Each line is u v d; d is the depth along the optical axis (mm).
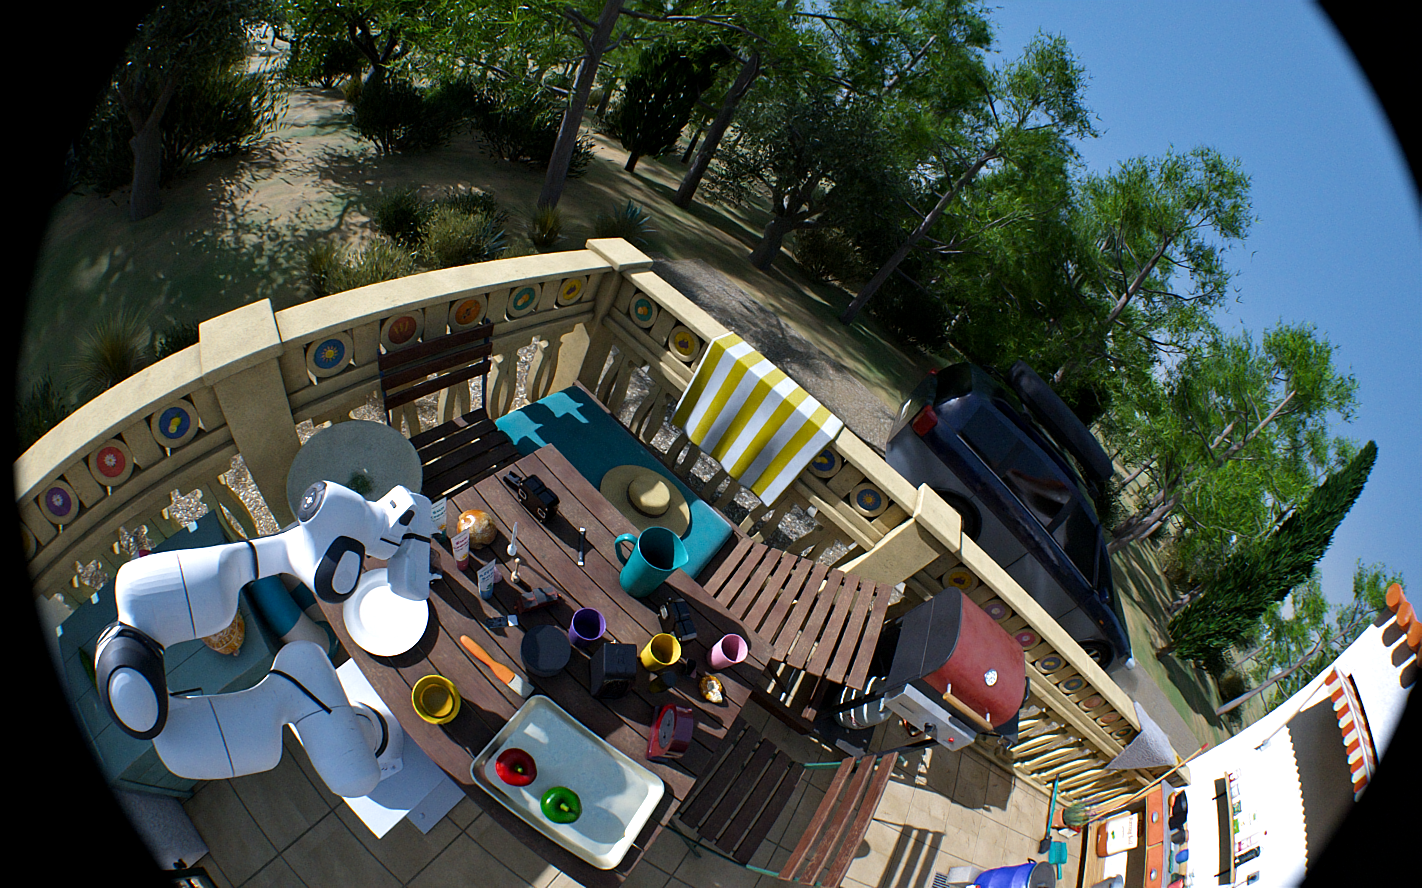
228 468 632
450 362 1195
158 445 361
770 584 1656
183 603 155
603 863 517
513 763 553
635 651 783
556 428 1756
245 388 573
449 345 1156
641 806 653
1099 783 1574
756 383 1662
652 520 1657
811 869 645
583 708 763
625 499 1658
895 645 1666
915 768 1694
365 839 540
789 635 1421
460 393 1509
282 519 859
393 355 974
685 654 978
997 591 1493
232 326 531
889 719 1879
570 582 964
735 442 1829
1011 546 3398
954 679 1112
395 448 1013
